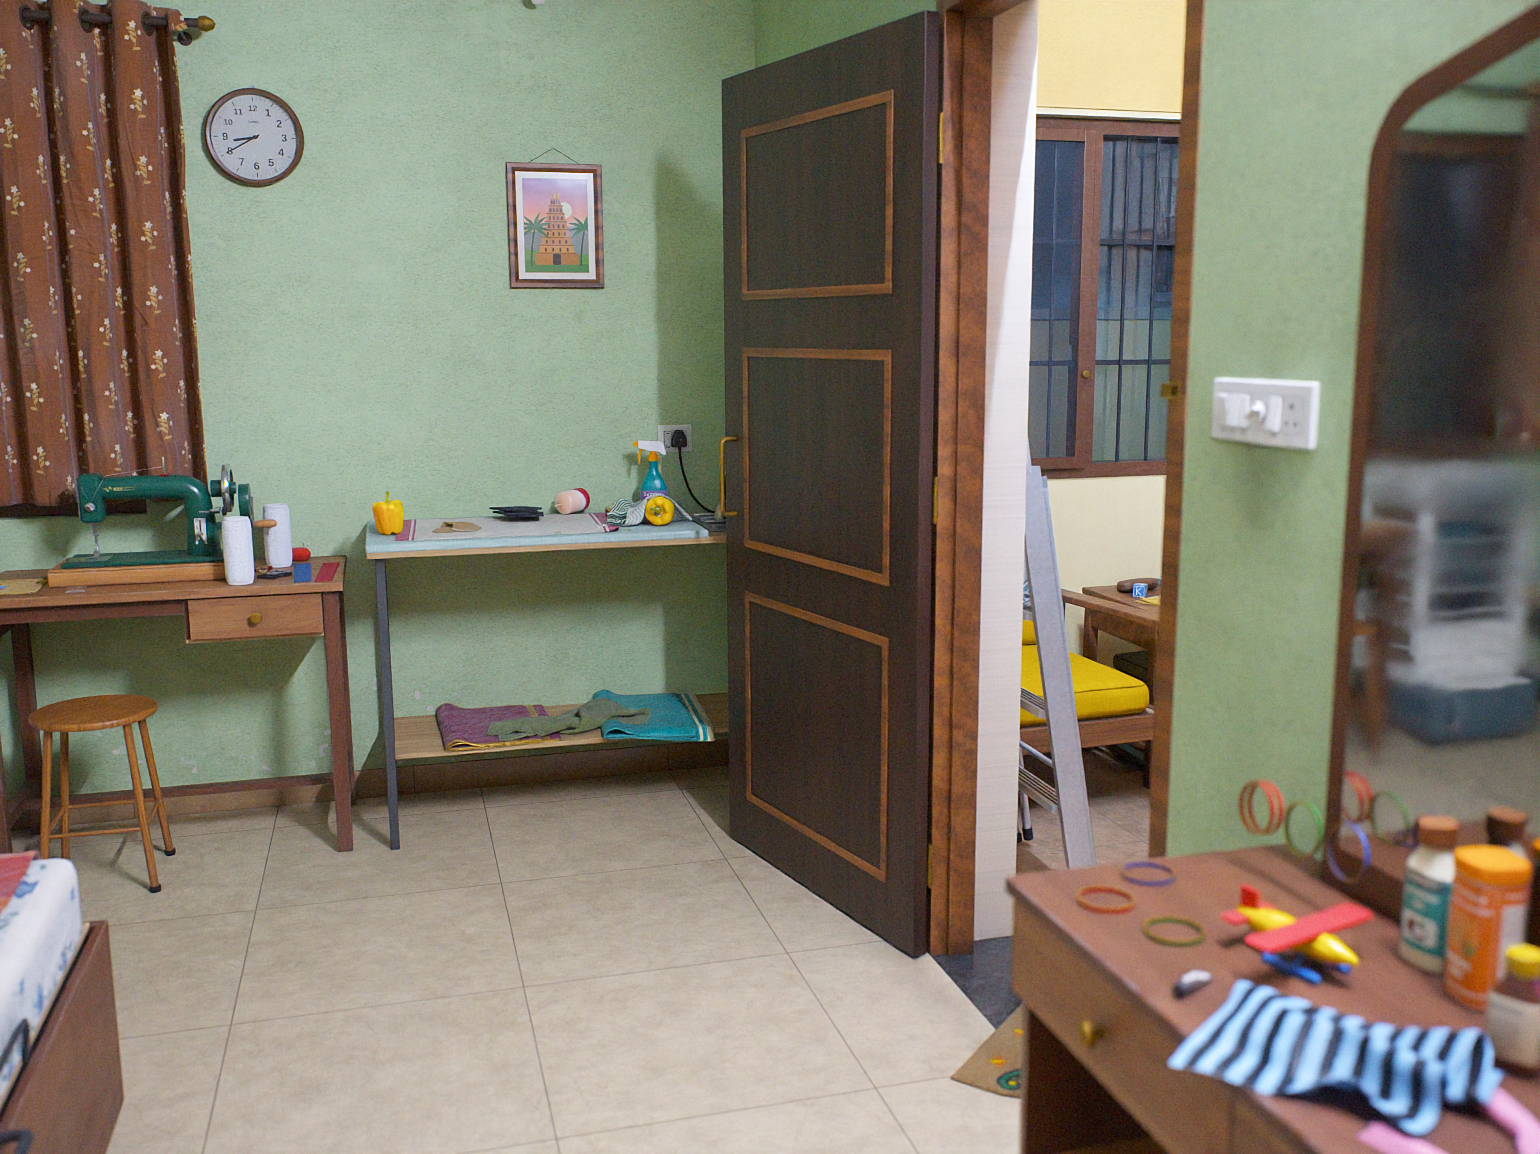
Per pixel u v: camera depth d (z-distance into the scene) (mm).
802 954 3176
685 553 4409
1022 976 1707
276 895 3524
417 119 3984
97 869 3701
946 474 2977
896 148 2918
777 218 3371
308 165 3926
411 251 4038
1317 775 1789
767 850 3712
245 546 3621
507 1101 2576
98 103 3704
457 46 3981
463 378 4137
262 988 3025
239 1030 2843
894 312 2978
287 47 3862
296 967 3124
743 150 3479
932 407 2942
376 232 4004
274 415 4011
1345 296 1690
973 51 2828
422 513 4169
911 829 3099
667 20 4126
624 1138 2456
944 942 3165
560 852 3805
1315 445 1759
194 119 3829
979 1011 2905
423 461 4145
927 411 2937
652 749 4478
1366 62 1634
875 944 3226
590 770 4434
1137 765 4537
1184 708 2085
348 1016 2899
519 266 4117
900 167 2912
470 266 4089
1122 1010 1469
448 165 4027
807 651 3432
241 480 4016
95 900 3499
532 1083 2637
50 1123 1991
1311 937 1439
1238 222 1892
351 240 3989
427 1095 2597
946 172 2867
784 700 3556
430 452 4146
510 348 4159
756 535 3608
